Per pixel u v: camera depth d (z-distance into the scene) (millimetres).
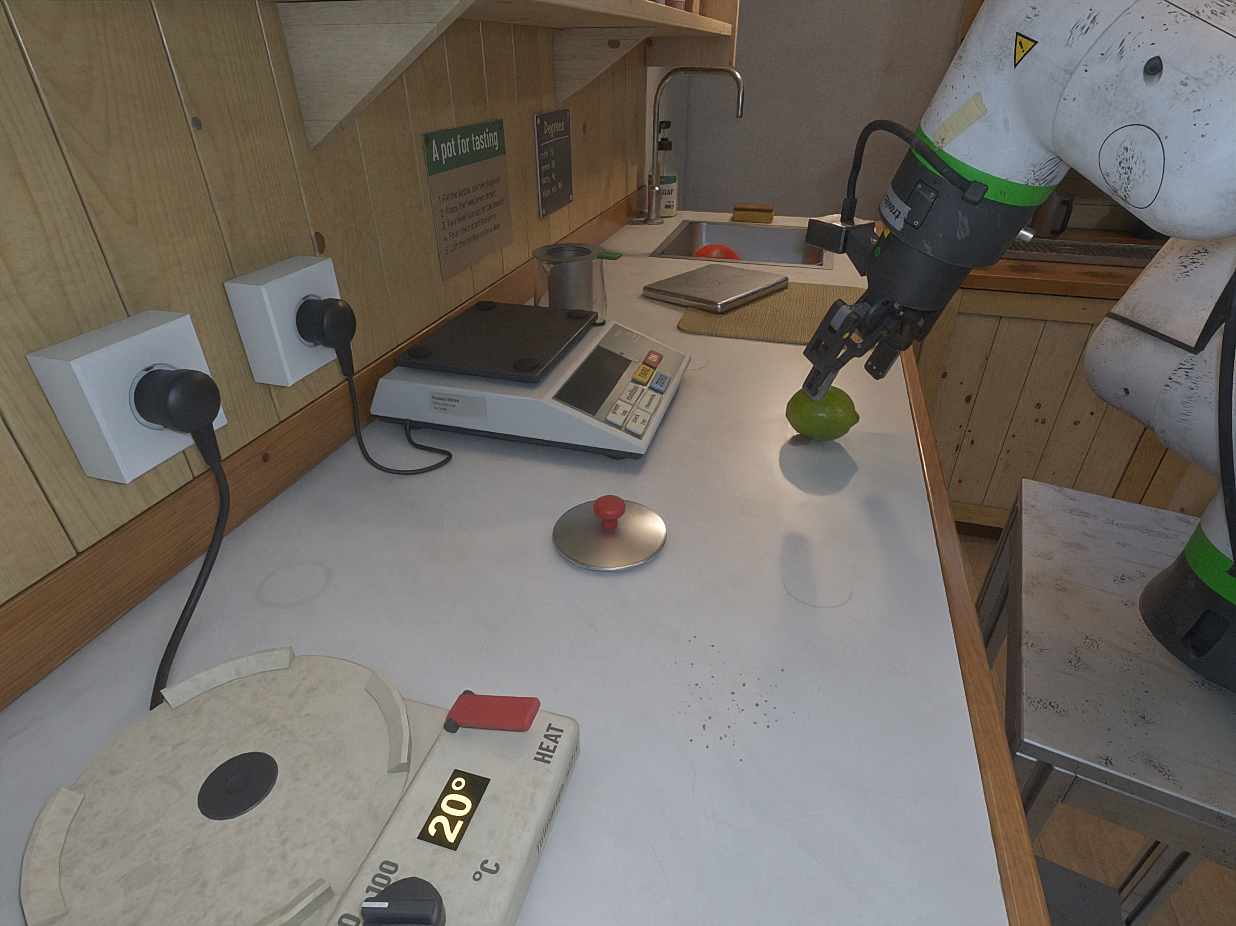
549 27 994
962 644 443
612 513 514
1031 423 1701
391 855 294
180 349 438
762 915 303
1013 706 537
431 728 369
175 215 462
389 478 620
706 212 1671
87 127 399
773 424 708
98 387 390
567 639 448
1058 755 471
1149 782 450
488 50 838
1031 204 446
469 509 577
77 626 435
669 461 644
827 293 1083
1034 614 585
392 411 671
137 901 293
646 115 1649
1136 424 1630
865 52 1896
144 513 472
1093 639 560
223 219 500
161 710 379
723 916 303
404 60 518
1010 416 1707
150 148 438
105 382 393
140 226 439
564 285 877
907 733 385
